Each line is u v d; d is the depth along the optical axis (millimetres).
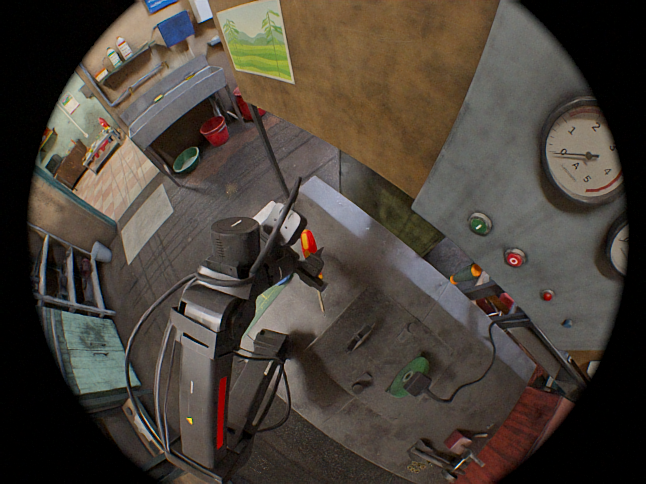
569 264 117
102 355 783
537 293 181
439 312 523
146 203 1719
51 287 719
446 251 1345
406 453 345
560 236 117
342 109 385
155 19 619
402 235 855
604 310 77
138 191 1824
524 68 64
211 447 125
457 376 437
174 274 1392
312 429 930
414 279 568
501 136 122
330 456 826
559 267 132
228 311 186
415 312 531
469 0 81
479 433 328
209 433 132
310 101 430
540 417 222
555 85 53
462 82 177
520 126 100
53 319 475
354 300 547
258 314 552
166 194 1734
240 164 1774
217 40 1164
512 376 393
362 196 869
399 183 442
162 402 943
